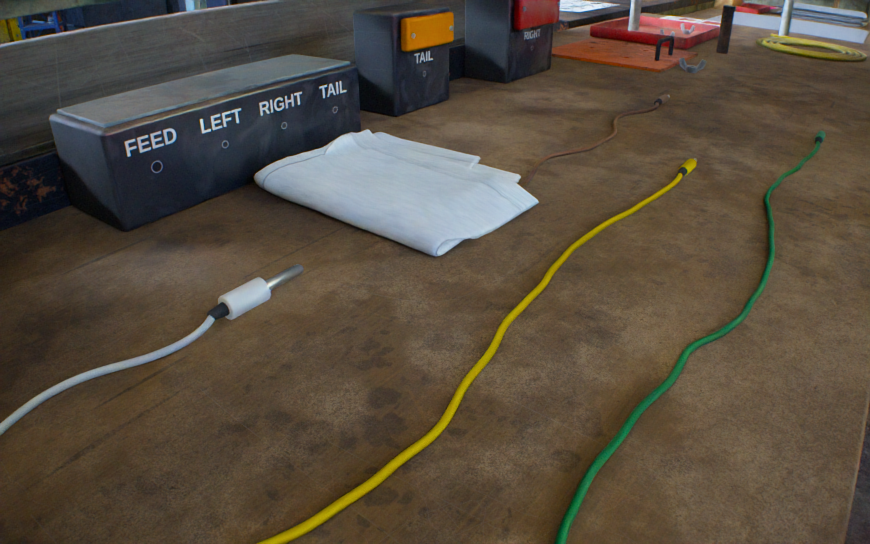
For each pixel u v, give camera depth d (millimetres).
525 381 289
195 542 209
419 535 215
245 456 246
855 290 360
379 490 232
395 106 671
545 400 278
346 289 361
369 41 654
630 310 342
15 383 282
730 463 242
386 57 650
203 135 453
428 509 225
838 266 387
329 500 228
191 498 227
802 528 212
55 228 435
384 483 236
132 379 287
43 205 453
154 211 438
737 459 244
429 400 278
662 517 220
